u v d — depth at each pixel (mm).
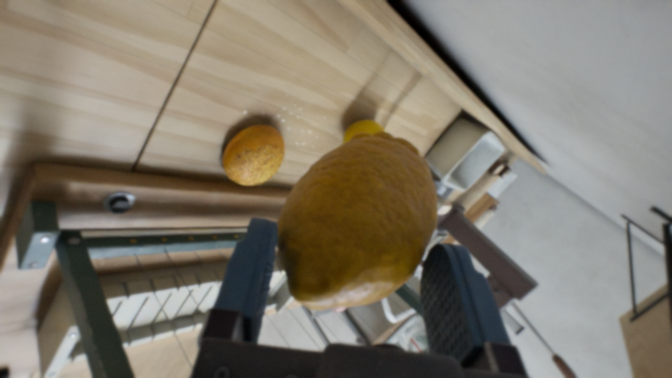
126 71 262
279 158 380
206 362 89
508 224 1919
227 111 340
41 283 321
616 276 1614
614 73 144
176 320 455
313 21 328
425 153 678
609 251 1640
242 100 341
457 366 75
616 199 622
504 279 905
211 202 381
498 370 103
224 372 87
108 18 233
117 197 302
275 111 376
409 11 312
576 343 1676
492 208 1378
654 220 528
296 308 2799
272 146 366
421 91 519
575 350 1675
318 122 430
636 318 815
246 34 298
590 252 1683
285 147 426
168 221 362
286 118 393
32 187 257
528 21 154
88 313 221
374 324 2353
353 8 282
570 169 686
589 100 199
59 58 232
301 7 311
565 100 235
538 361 1761
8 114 237
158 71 276
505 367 103
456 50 333
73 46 232
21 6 204
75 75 244
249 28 296
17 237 269
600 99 185
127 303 375
